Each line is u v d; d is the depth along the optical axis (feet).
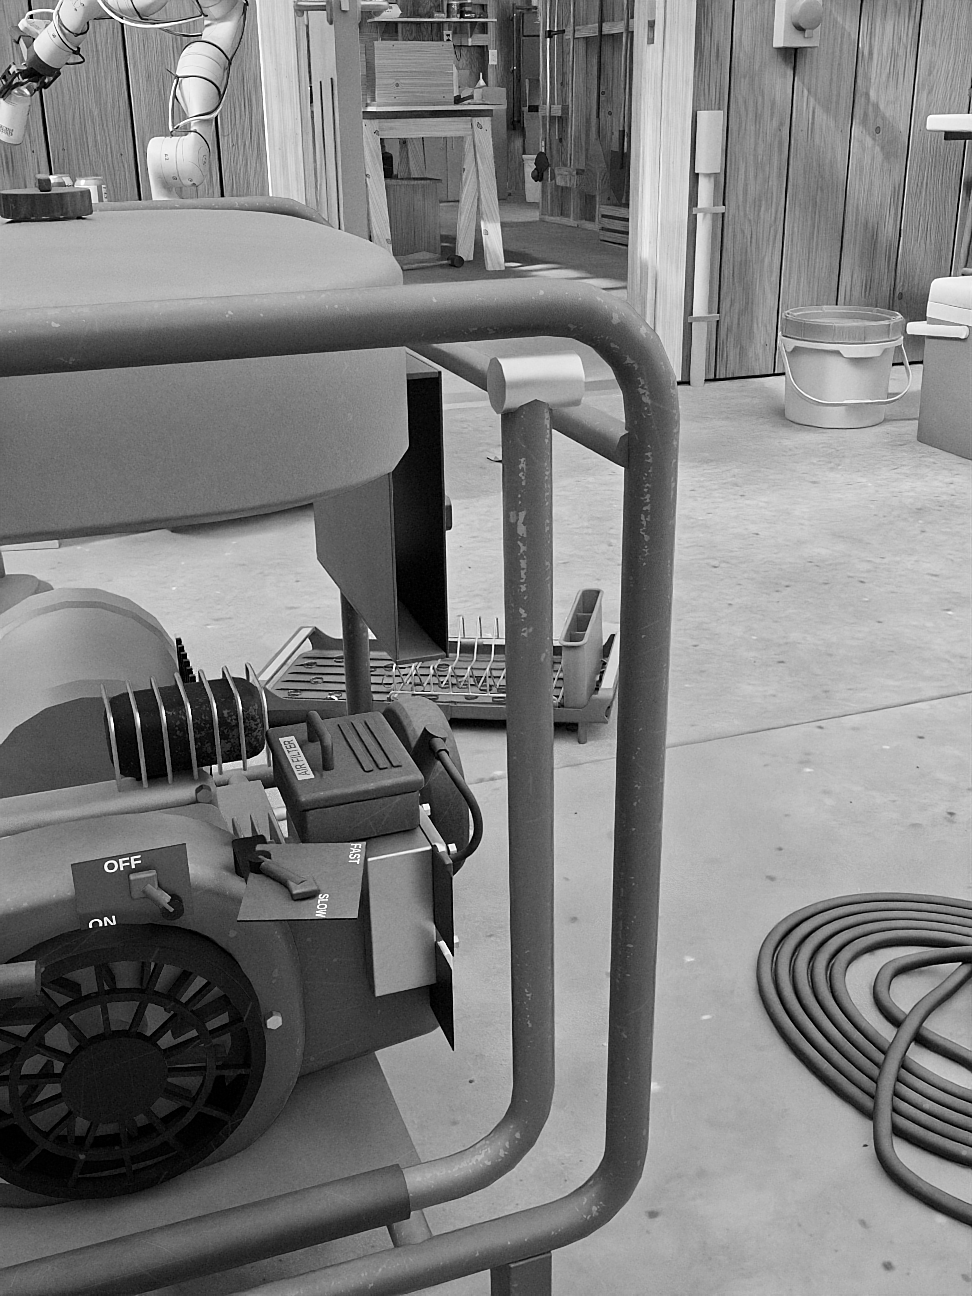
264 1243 2.317
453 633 6.935
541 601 2.092
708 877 4.730
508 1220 2.757
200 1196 2.805
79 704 3.359
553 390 1.975
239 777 4.604
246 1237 2.309
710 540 8.324
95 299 2.042
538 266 22.176
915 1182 3.319
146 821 2.776
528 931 2.302
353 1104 3.059
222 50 8.542
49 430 2.072
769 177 12.367
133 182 10.547
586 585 7.588
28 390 2.040
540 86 29.599
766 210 12.476
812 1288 3.085
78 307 1.827
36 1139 2.619
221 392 2.145
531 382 1.959
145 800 3.066
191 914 2.641
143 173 10.548
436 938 2.973
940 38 12.447
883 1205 3.314
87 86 10.193
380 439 2.397
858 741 5.706
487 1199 3.355
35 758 3.371
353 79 7.871
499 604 7.324
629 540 2.249
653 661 2.317
